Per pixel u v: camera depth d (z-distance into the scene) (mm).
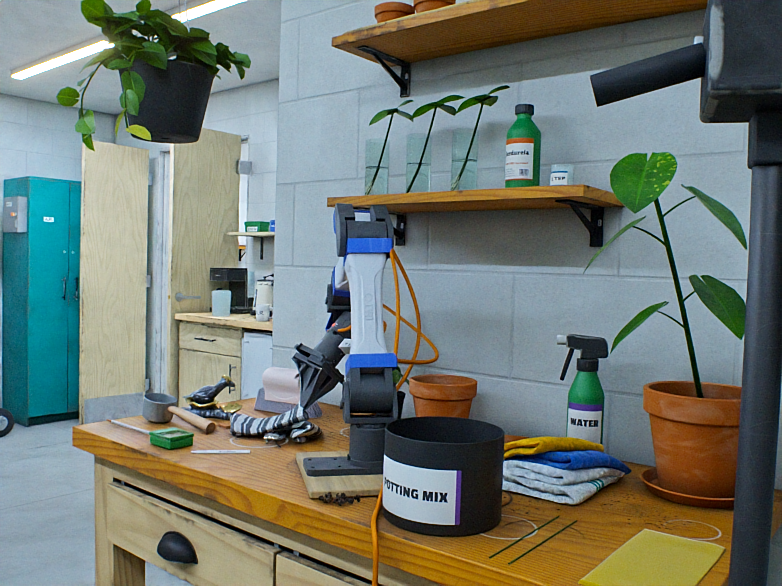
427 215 1477
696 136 1136
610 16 1176
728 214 799
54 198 5038
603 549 818
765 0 419
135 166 5297
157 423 1394
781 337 460
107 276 5164
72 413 5285
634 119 1200
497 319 1375
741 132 1092
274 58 4140
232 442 1267
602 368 1243
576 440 1077
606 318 1237
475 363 1408
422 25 1257
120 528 1261
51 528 3121
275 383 1515
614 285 1227
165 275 5551
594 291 1250
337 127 1633
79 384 5067
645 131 1188
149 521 1201
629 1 1106
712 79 432
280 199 1757
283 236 1752
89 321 5070
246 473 1082
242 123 4827
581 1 1115
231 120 4901
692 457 980
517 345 1349
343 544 899
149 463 1175
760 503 463
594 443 1099
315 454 1163
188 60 1285
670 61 476
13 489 3624
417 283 1495
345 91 1616
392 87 1530
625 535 864
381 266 1155
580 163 1263
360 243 1156
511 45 1346
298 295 1721
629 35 1202
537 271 1320
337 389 1644
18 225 4874
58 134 5481
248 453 1197
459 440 991
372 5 1562
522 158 1217
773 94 427
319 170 1671
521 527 885
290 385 1497
